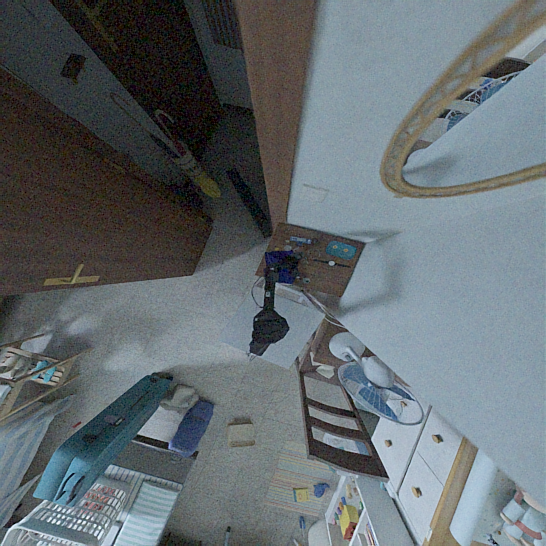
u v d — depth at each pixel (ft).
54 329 5.456
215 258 5.537
